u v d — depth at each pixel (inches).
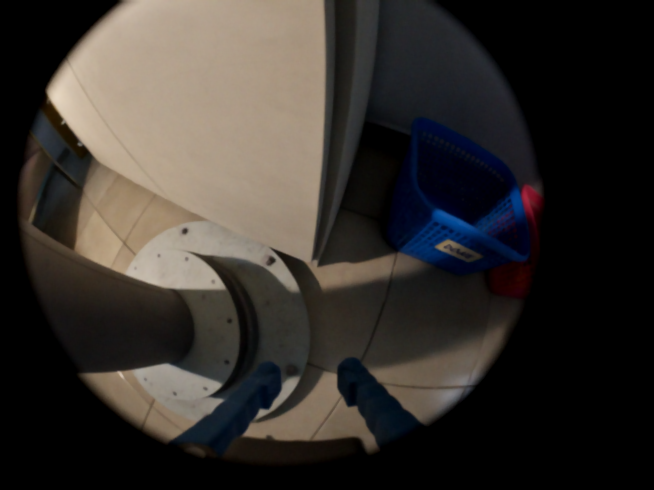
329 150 5.24
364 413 2.33
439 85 12.64
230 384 9.29
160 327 7.31
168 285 11.99
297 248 12.04
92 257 20.07
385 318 13.72
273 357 11.89
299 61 2.73
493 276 11.57
